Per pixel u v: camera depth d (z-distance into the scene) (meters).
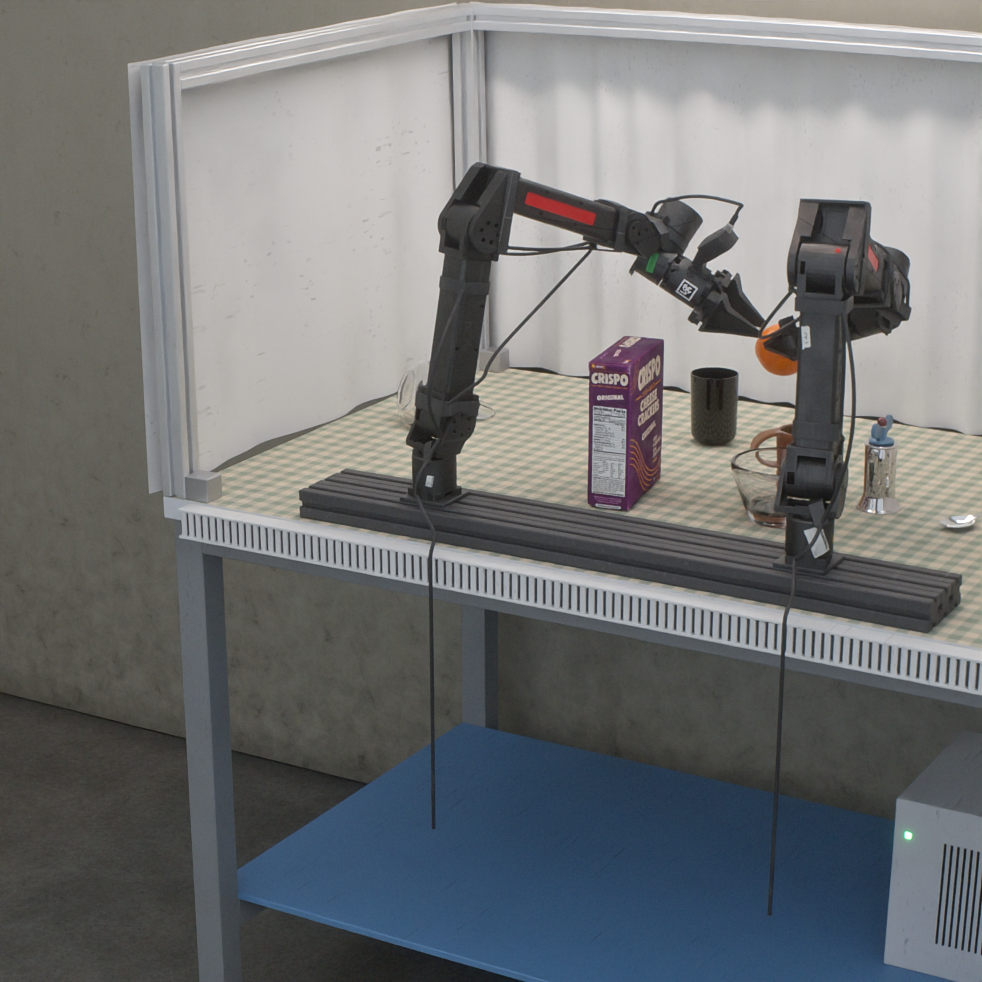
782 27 3.457
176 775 4.635
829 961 3.325
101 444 4.682
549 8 3.712
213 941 3.624
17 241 4.646
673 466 3.424
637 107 3.702
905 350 3.561
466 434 3.140
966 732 3.414
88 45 4.386
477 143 3.856
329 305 3.667
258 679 4.632
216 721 3.496
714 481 3.348
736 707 4.007
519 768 4.016
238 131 3.418
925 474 3.345
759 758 4.011
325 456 3.541
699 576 2.923
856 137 3.495
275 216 3.532
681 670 4.051
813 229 2.825
